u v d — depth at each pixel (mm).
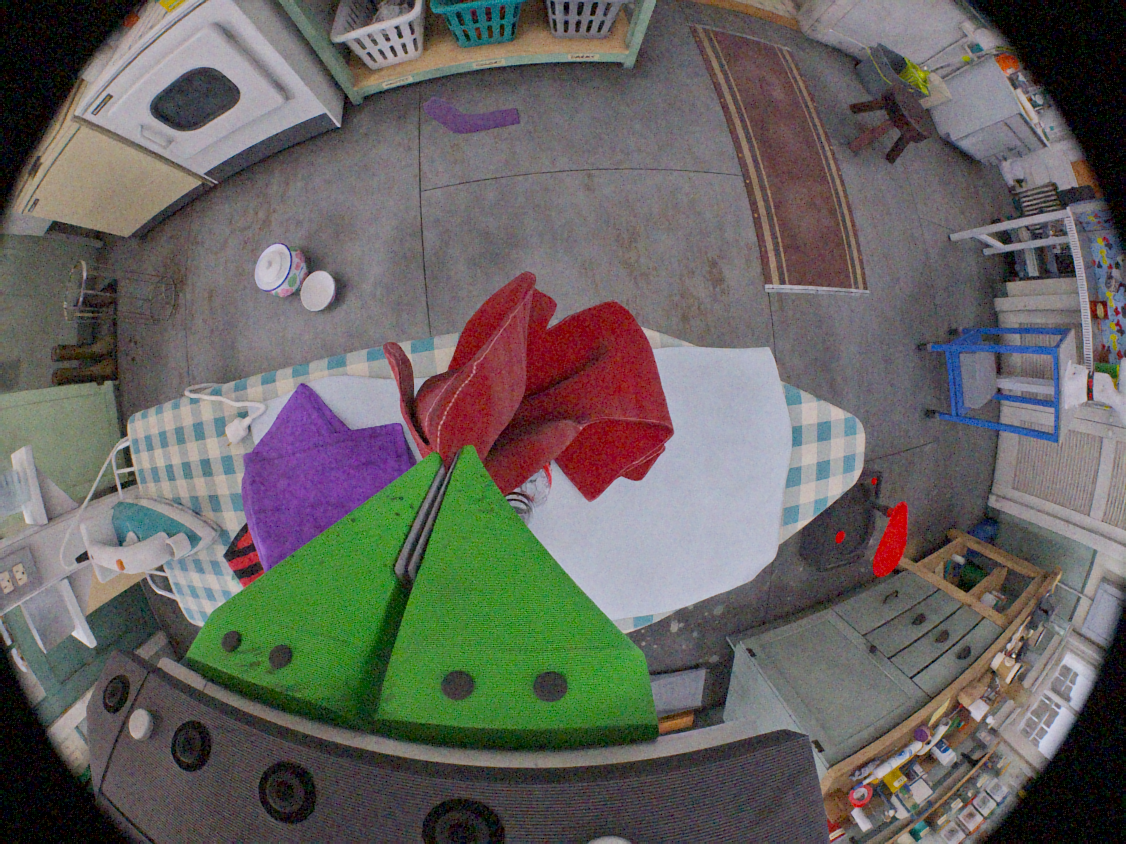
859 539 1258
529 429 218
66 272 743
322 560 64
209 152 791
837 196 1175
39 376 649
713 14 1003
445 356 367
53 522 225
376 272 1164
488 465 149
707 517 405
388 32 725
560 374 363
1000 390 1375
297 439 353
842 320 1263
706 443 392
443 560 66
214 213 1057
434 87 1051
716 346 1257
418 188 1125
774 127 1121
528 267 1191
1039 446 1041
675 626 1420
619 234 1186
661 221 1184
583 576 408
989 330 1011
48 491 238
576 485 375
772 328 1259
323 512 338
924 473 1402
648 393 331
